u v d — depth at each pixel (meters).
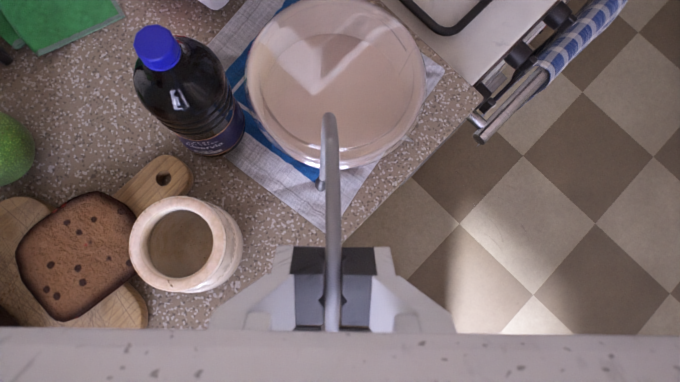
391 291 0.114
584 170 1.404
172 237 0.384
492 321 1.313
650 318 1.341
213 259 0.309
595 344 0.087
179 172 0.400
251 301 0.109
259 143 0.425
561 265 1.351
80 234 0.373
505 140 1.405
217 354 0.083
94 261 0.370
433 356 0.083
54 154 0.414
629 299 1.347
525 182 1.387
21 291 0.376
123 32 0.436
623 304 1.343
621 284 1.353
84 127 0.419
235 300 0.109
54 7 0.425
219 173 0.420
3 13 0.406
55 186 0.409
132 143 0.419
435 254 1.335
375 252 0.132
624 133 1.432
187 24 0.441
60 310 0.364
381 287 0.118
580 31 0.671
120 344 0.084
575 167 1.404
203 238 0.403
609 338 0.090
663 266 1.369
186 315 0.398
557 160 1.404
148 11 0.441
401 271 1.321
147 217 0.311
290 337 0.088
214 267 0.309
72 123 0.419
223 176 0.419
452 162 1.383
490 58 0.511
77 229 0.373
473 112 0.648
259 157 0.423
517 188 1.382
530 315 1.322
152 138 0.421
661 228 1.388
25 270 0.366
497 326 1.311
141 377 0.078
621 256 1.366
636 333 1.332
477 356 0.083
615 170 1.410
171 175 0.399
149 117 0.424
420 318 0.104
